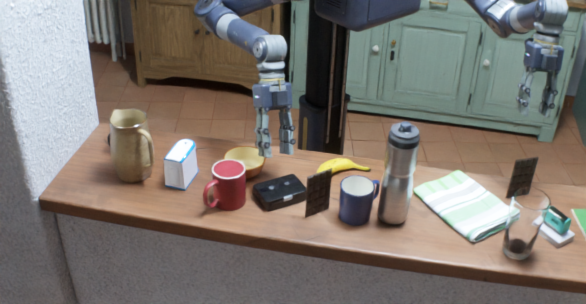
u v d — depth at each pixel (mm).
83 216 1579
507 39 3434
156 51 3942
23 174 1531
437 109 3747
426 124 3836
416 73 3653
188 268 1676
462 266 1428
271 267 1612
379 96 3777
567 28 3313
